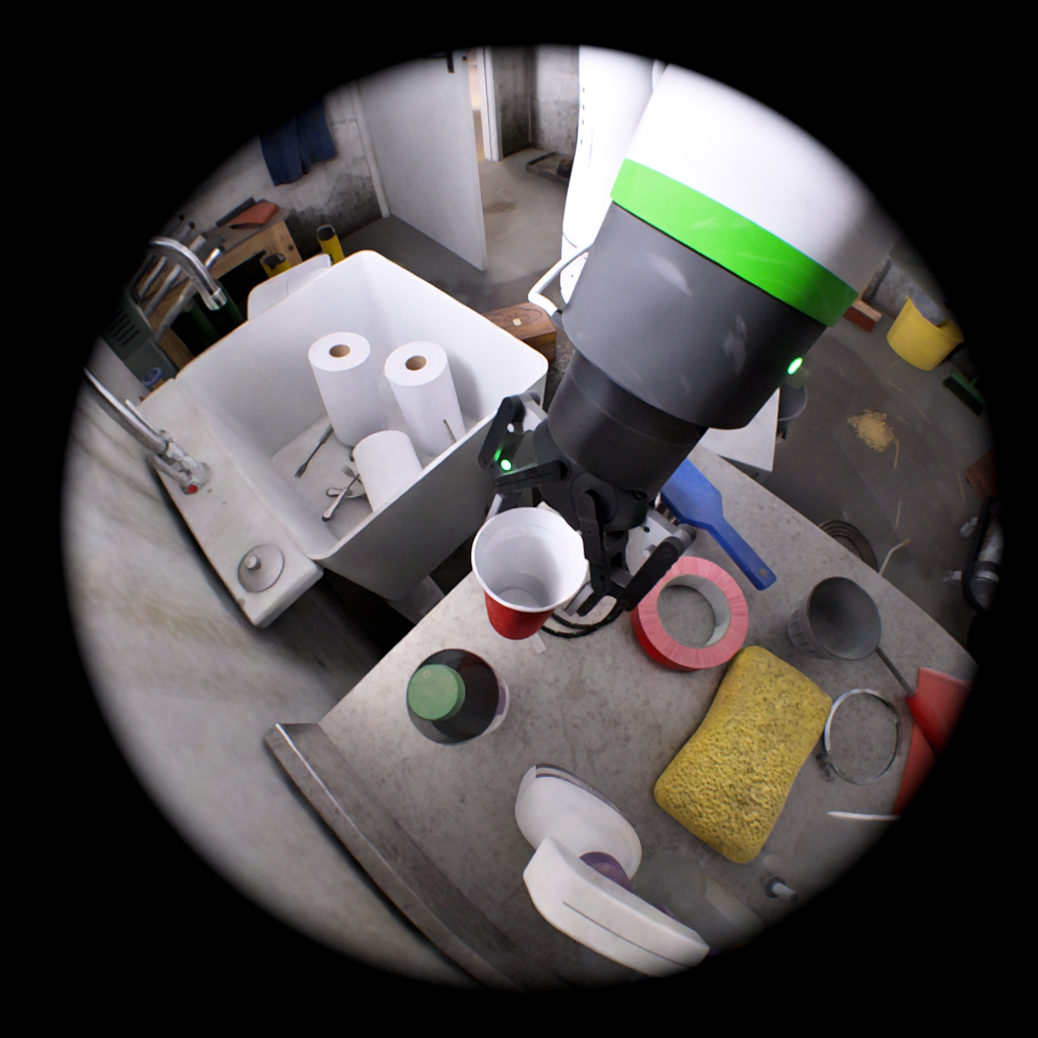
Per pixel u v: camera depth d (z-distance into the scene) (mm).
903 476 1576
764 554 495
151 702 261
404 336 998
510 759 406
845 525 1470
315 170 1935
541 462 245
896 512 1505
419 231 2335
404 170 2013
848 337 1929
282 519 574
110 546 360
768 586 437
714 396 147
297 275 1434
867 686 424
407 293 849
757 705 373
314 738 385
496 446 264
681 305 129
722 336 131
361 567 632
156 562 435
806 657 442
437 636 460
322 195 2062
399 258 2216
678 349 137
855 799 374
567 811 263
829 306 123
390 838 341
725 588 439
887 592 470
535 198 2480
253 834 246
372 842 313
